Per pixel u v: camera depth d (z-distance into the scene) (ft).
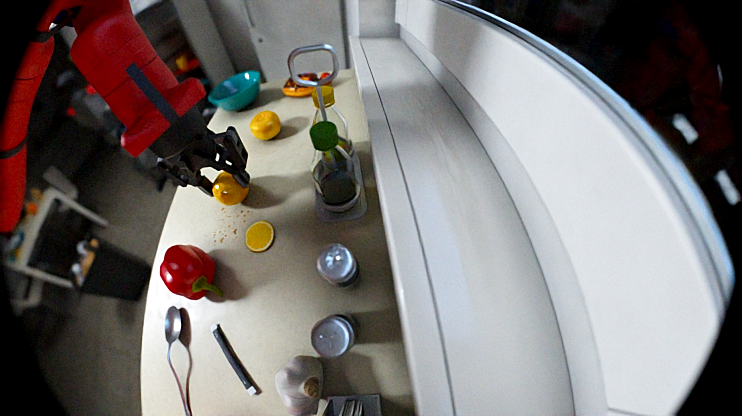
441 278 0.450
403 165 0.628
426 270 0.462
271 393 0.572
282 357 0.658
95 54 0.193
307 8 2.745
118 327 2.568
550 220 0.404
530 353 0.333
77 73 4.821
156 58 0.366
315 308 0.772
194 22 2.721
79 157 6.162
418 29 0.844
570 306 0.325
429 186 0.586
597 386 0.195
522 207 0.507
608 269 0.208
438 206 0.551
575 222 0.283
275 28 2.939
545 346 0.334
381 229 0.956
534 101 0.341
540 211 0.437
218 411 0.494
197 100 0.447
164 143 0.494
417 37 0.884
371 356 0.670
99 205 4.548
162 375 0.528
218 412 0.491
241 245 0.914
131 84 0.317
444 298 0.425
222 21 3.602
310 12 2.821
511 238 0.492
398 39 1.318
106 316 2.624
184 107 0.421
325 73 1.558
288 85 1.499
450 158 0.643
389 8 1.148
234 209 1.023
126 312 2.816
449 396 0.307
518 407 0.268
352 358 0.666
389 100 0.822
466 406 0.290
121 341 2.409
